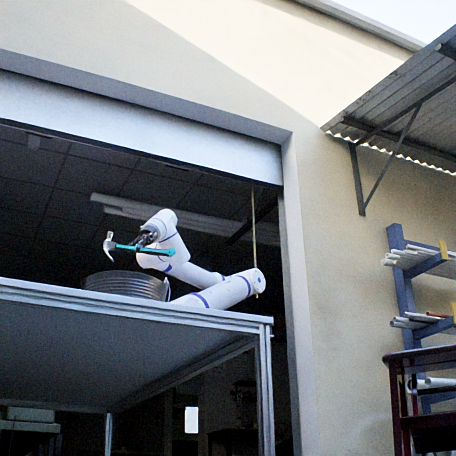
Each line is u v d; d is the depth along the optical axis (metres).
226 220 4.090
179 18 3.335
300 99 3.520
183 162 3.125
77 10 2.999
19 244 6.250
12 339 1.898
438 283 3.399
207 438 5.594
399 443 1.365
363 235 3.267
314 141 3.413
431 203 3.695
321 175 3.315
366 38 4.189
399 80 2.948
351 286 3.060
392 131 3.441
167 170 4.935
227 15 3.550
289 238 3.180
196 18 3.404
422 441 1.439
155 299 2.029
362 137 3.560
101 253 6.509
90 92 3.013
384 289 3.165
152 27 3.200
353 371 2.828
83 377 2.467
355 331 2.942
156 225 2.383
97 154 4.686
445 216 3.708
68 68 2.828
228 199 5.421
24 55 2.728
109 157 4.731
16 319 1.693
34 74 2.858
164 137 3.113
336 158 3.440
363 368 2.865
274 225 4.158
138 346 1.987
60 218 5.700
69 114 2.894
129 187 5.183
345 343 2.879
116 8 3.136
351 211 3.304
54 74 2.865
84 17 3.000
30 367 2.289
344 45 4.008
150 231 2.341
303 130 3.409
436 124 3.315
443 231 3.632
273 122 3.318
